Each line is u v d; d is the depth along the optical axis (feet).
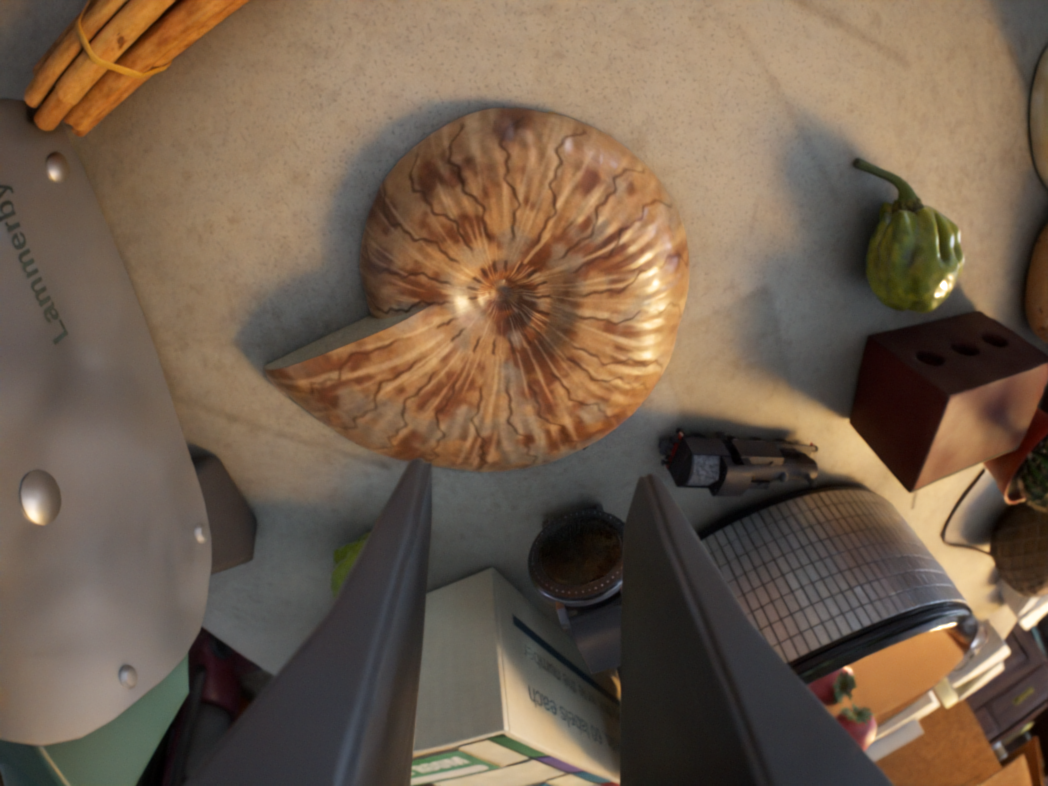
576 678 0.881
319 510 0.694
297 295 0.516
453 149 0.426
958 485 0.901
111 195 0.414
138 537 0.414
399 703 0.169
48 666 0.258
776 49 0.425
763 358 0.642
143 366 0.469
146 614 0.396
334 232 0.485
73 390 0.359
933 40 0.413
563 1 0.389
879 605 0.579
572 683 0.851
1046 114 0.434
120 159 0.397
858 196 0.525
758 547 0.719
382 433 0.578
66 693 0.266
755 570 0.696
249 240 0.474
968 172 0.513
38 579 0.277
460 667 0.674
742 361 0.640
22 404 0.294
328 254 0.497
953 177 0.516
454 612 0.757
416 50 0.399
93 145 0.380
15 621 0.240
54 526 0.309
